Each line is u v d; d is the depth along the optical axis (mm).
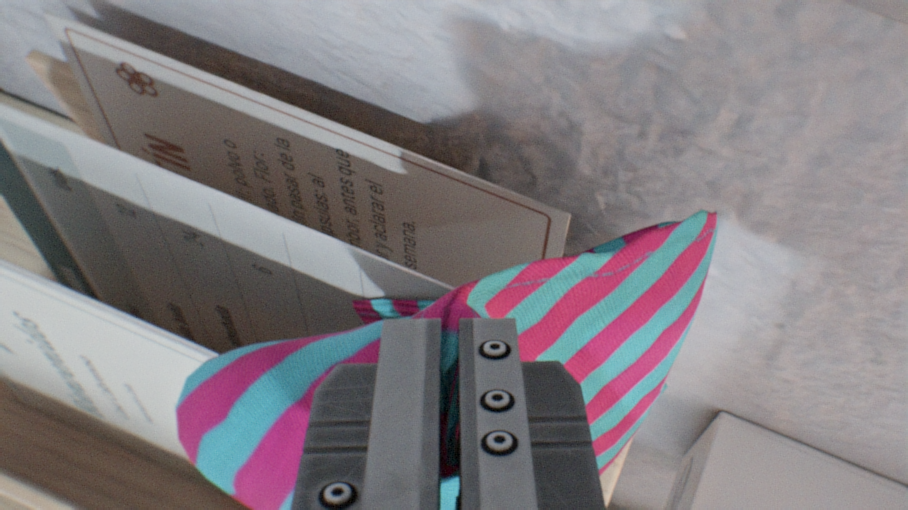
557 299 141
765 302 238
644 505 517
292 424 127
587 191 225
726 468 314
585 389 160
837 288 217
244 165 249
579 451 97
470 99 209
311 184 243
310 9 203
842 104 160
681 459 402
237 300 241
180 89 232
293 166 240
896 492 312
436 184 220
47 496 234
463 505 84
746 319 251
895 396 256
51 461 275
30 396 271
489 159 231
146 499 272
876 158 169
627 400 173
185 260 233
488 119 214
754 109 171
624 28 166
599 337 155
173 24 236
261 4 210
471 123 219
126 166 205
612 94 185
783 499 311
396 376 101
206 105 233
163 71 228
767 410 306
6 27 283
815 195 187
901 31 140
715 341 273
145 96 241
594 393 163
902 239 188
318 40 214
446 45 194
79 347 213
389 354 104
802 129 170
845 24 144
